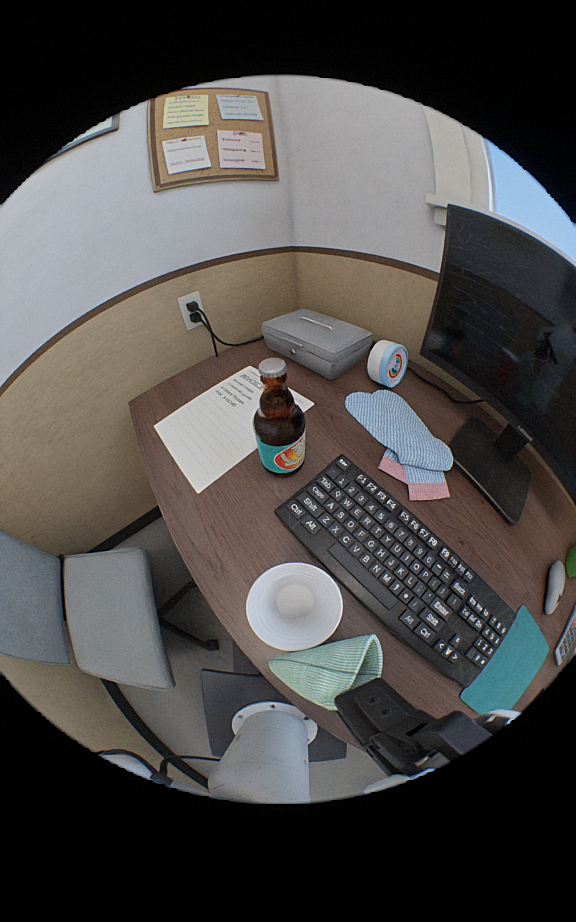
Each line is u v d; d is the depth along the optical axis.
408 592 0.205
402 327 0.510
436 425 0.389
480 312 0.211
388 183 0.233
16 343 0.247
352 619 0.210
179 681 0.516
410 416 0.403
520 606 0.135
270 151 0.266
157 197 0.268
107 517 0.815
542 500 0.235
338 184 0.318
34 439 0.419
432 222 0.246
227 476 0.357
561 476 0.153
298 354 0.513
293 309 0.808
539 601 0.116
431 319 0.301
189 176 0.255
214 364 0.575
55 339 0.344
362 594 0.220
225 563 0.270
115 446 0.676
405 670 0.146
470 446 0.333
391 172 0.199
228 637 0.691
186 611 0.761
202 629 0.710
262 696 0.171
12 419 0.326
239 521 0.308
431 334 0.317
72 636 0.292
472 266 0.175
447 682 0.108
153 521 1.047
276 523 0.303
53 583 0.370
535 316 0.126
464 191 0.117
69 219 0.155
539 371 0.159
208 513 0.318
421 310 0.432
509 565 0.192
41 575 0.335
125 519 0.903
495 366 0.233
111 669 0.262
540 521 0.212
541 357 0.146
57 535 0.632
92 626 0.344
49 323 0.305
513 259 0.106
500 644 0.104
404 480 0.320
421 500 0.299
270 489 0.337
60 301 0.295
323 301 0.686
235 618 0.221
